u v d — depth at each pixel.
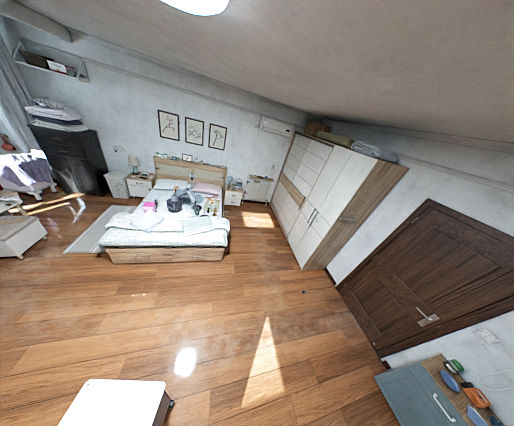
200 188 3.327
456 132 1.403
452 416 1.207
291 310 2.228
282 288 2.487
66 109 2.435
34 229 1.971
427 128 1.577
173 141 3.208
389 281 1.985
